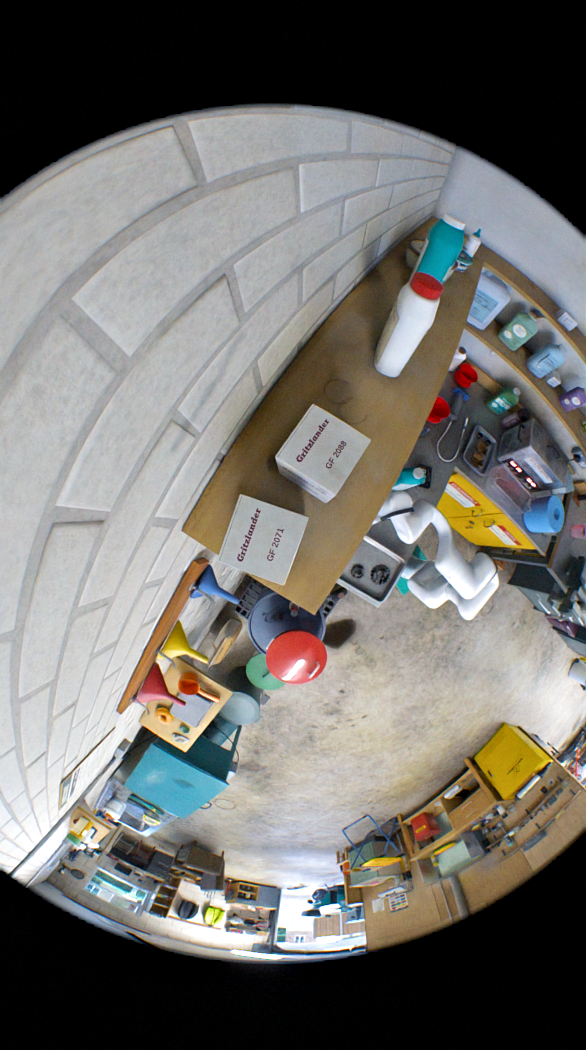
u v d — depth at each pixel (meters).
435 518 0.707
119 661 0.423
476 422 1.047
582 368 0.413
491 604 1.868
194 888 1.627
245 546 0.291
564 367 0.509
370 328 0.362
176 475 0.293
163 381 0.174
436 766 1.893
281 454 0.288
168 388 0.184
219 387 0.254
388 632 1.949
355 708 1.970
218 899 1.445
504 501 1.039
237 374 0.267
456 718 1.886
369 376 0.364
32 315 0.055
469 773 1.653
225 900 1.439
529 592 1.599
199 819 2.119
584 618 0.958
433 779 1.891
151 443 0.215
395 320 0.245
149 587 0.399
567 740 1.618
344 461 0.283
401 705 1.937
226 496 0.382
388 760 1.941
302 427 0.286
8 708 0.139
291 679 1.094
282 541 0.288
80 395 0.117
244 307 0.191
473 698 1.873
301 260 0.190
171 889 1.362
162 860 1.993
